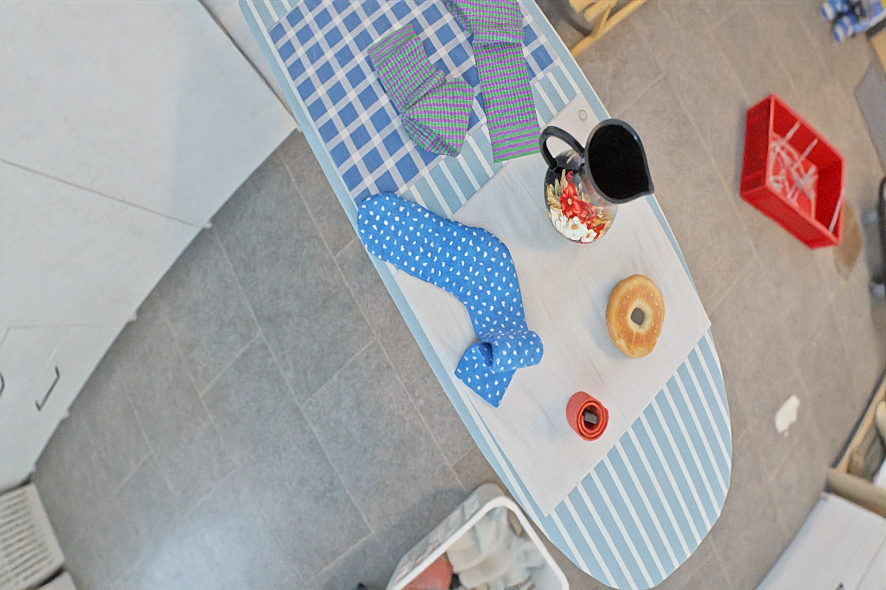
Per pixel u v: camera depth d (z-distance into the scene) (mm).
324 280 1341
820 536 1140
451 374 484
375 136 491
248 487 1322
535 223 487
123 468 1328
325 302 1338
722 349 1317
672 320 481
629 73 1352
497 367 423
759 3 1359
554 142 490
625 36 1356
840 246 1320
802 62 1349
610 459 478
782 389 1308
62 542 1319
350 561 1311
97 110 619
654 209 487
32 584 1111
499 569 1137
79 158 652
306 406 1329
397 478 1318
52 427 1237
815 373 1307
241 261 1346
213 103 903
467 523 1046
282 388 1331
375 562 1310
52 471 1330
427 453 1320
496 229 488
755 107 1290
